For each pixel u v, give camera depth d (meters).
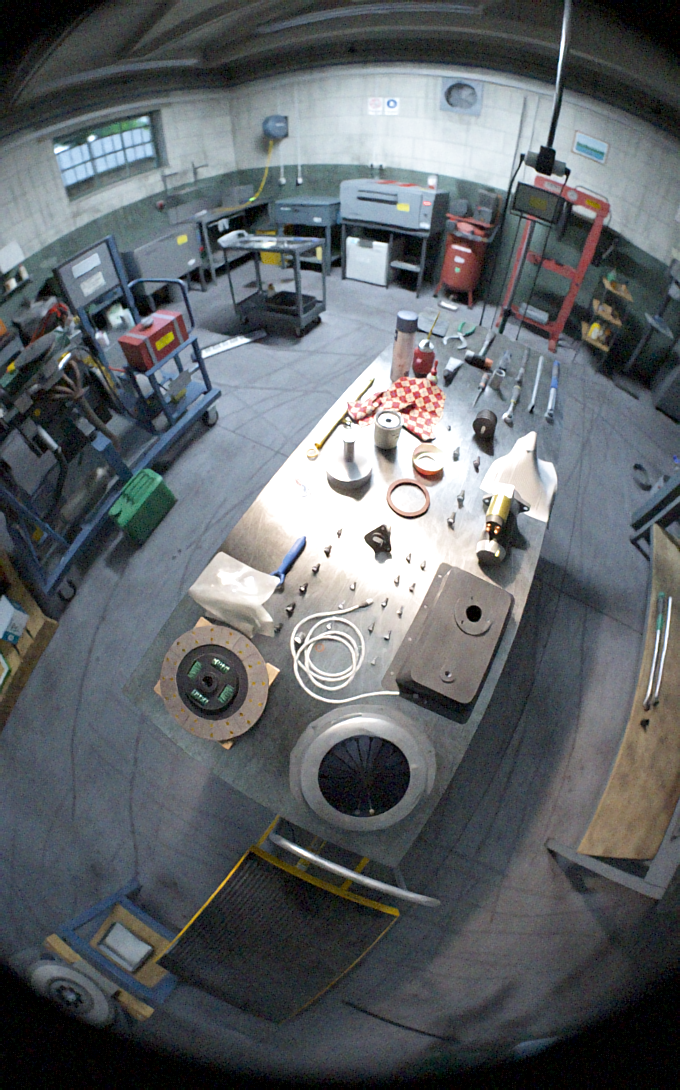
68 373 1.242
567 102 0.947
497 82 1.072
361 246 2.889
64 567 1.393
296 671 0.642
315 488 0.866
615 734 1.171
